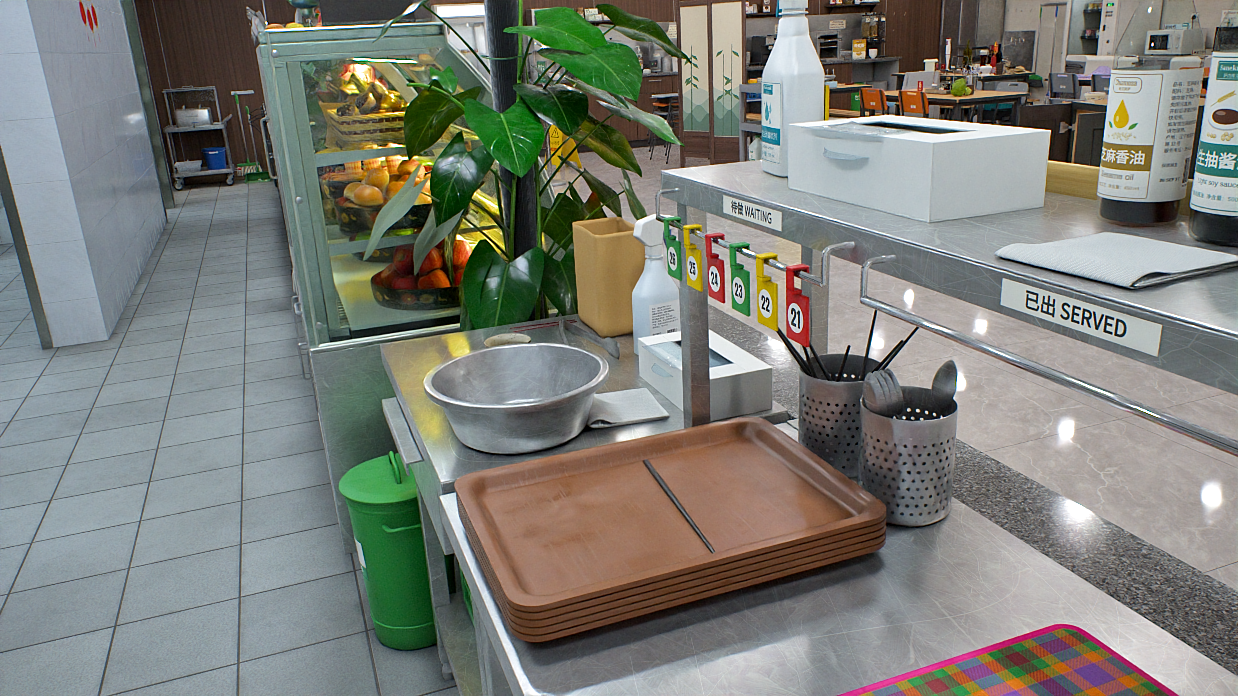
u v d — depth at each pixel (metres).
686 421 1.308
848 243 0.826
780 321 4.537
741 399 1.433
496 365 1.517
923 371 3.795
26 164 4.471
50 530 2.876
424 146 2.149
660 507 1.100
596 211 2.097
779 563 0.983
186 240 7.342
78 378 4.253
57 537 2.831
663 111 10.304
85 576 2.608
